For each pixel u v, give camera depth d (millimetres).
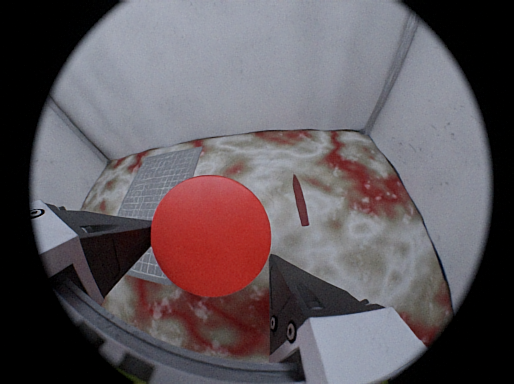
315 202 320
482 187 96
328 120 448
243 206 79
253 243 75
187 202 72
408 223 256
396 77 263
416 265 195
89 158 399
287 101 398
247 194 81
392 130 340
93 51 148
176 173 403
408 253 216
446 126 163
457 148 144
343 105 399
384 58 240
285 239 276
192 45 234
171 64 265
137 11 126
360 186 335
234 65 296
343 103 392
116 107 320
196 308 201
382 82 302
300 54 273
